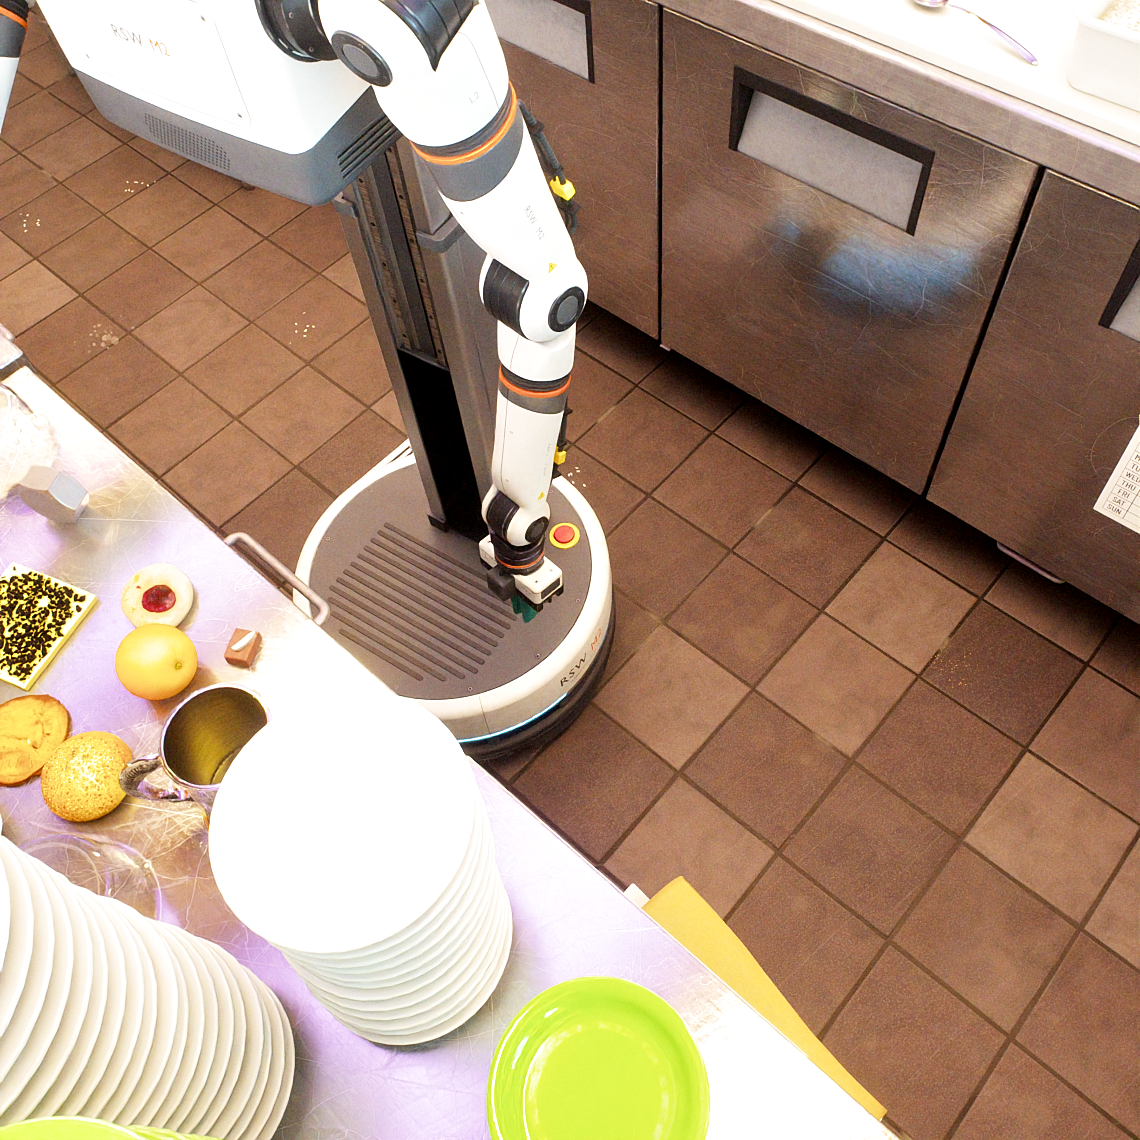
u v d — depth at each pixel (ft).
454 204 2.892
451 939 2.032
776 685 6.052
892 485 6.758
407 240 3.995
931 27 4.279
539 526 4.068
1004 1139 4.765
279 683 2.978
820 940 5.283
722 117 5.200
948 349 5.187
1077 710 5.849
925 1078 4.918
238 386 7.619
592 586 5.497
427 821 1.935
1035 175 4.249
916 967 5.185
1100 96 3.947
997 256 4.626
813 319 5.719
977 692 5.946
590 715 6.031
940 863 5.452
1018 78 4.060
